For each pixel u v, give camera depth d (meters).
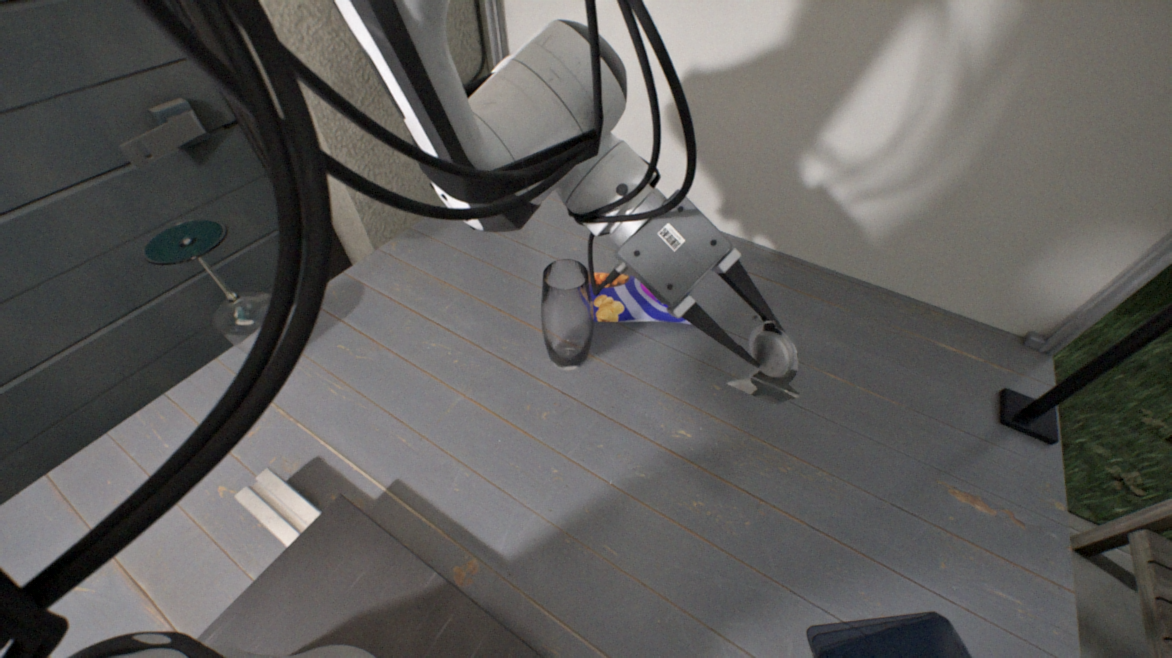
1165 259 0.524
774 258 0.799
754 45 0.626
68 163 0.729
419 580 0.414
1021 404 0.589
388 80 0.248
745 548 0.479
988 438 0.568
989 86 0.525
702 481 0.527
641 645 0.421
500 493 0.515
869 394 0.611
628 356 0.649
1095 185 0.530
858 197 0.681
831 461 0.546
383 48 0.219
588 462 0.541
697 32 0.654
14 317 0.744
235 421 0.134
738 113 0.697
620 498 0.513
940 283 0.697
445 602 0.402
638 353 0.653
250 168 0.964
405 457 0.542
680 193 0.322
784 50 0.611
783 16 0.588
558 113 0.329
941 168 0.602
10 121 0.660
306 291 0.128
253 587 0.408
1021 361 0.652
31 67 0.657
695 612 0.439
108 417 0.918
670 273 0.447
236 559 0.465
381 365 0.632
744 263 0.789
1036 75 0.498
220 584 0.449
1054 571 0.466
